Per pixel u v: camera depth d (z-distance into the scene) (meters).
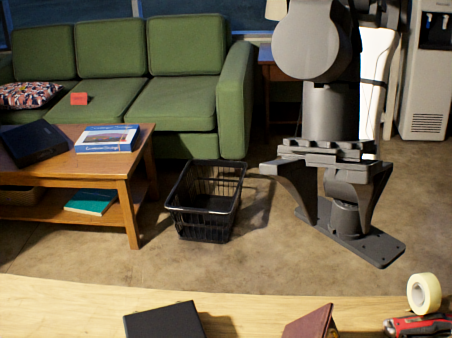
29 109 2.577
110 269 1.968
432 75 2.606
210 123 2.367
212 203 2.377
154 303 0.621
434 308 0.522
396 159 2.678
